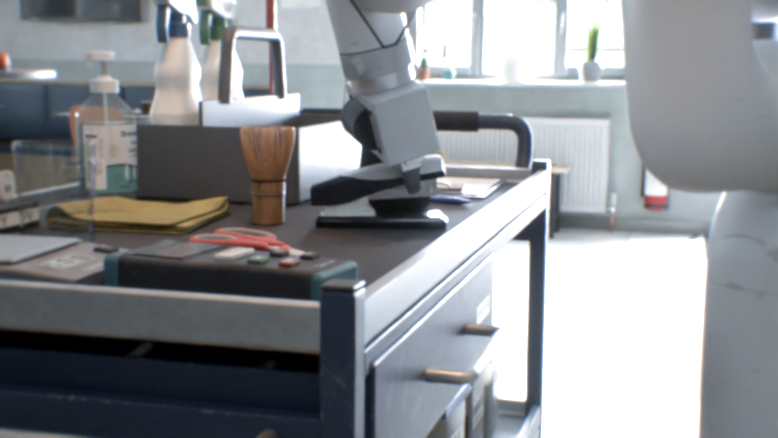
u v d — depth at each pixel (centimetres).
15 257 82.8
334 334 69.7
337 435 70.6
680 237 696.2
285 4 763.6
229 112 140.3
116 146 125.7
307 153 133.9
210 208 120.5
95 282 82.9
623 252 639.6
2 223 108.1
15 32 825.8
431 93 743.2
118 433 75.4
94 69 812.1
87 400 75.7
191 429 73.8
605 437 88.3
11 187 112.7
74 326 75.1
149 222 110.2
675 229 709.4
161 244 85.6
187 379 76.5
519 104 727.5
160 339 73.5
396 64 108.4
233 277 78.0
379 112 105.9
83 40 811.2
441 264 93.3
